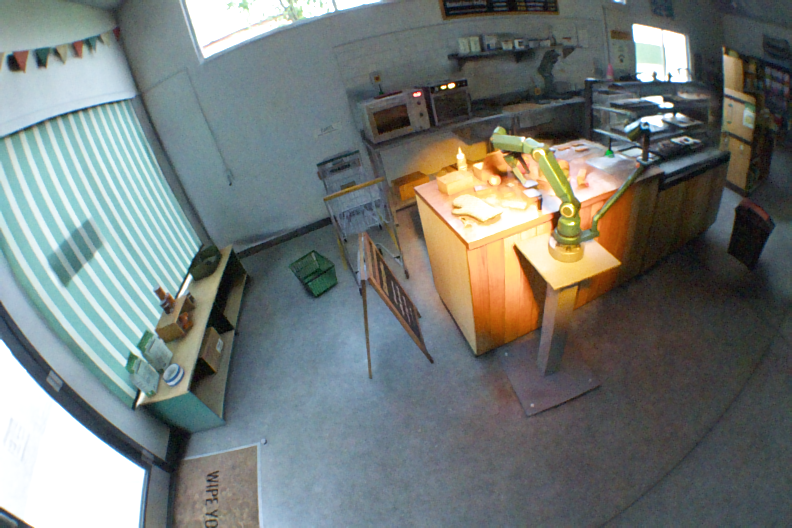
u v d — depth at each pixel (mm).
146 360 1629
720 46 3479
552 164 981
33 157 949
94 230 1544
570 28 3105
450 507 1196
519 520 1058
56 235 1162
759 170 2269
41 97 948
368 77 3035
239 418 1852
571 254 1074
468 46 2981
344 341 2234
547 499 1094
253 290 3093
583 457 1189
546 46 3032
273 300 2860
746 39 2610
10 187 760
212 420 1766
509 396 1585
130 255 1915
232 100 2776
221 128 2895
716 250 1842
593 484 1066
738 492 591
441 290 2135
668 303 1679
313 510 1296
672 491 845
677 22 3128
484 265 1389
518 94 3502
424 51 3005
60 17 880
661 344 1482
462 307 1726
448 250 1606
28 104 827
